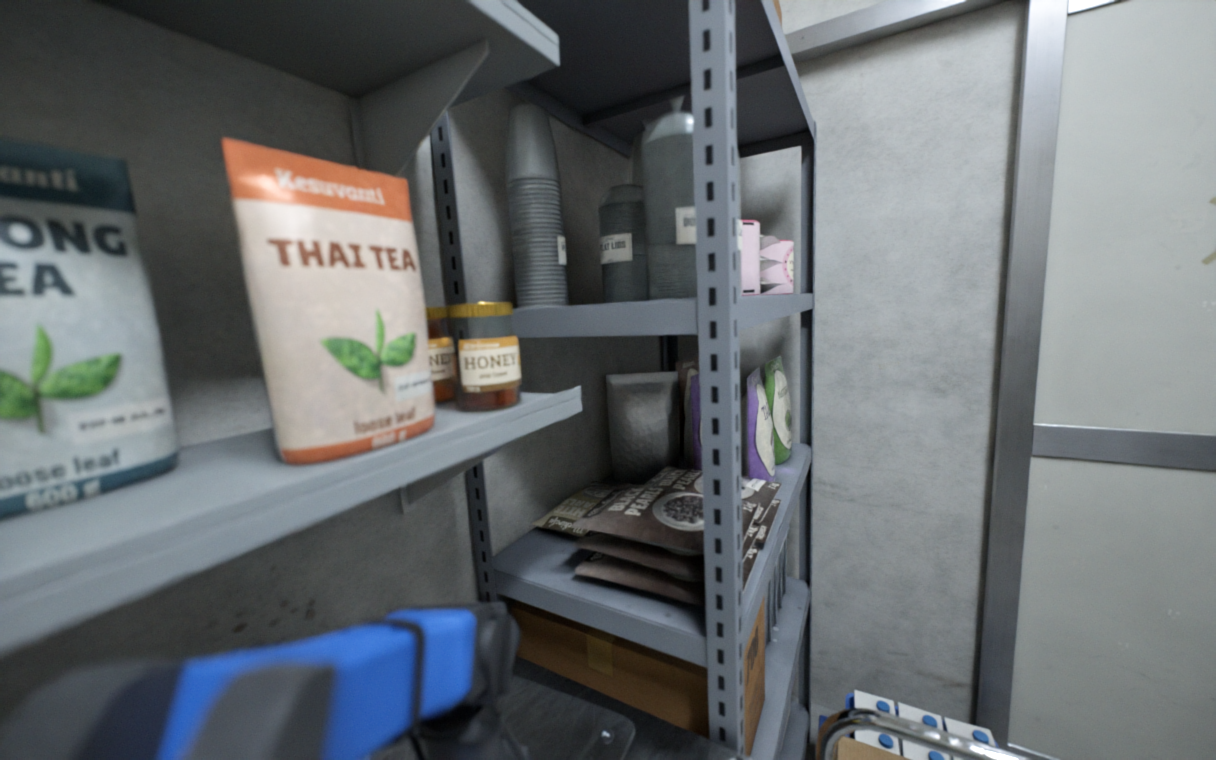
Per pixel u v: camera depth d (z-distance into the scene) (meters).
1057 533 1.157
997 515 1.206
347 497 0.330
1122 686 1.140
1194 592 1.051
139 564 0.236
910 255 1.254
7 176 0.307
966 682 1.346
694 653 0.603
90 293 0.325
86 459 0.321
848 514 1.437
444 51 0.495
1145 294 1.018
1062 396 1.112
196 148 0.462
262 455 0.404
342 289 0.375
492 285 0.828
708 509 0.559
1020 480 1.171
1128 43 0.974
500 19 0.452
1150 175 0.987
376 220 0.415
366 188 0.419
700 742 0.587
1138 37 0.965
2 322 0.289
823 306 1.381
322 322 0.363
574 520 0.877
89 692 0.148
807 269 1.273
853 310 1.343
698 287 0.522
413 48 0.486
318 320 0.361
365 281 0.393
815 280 1.381
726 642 0.575
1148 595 1.091
